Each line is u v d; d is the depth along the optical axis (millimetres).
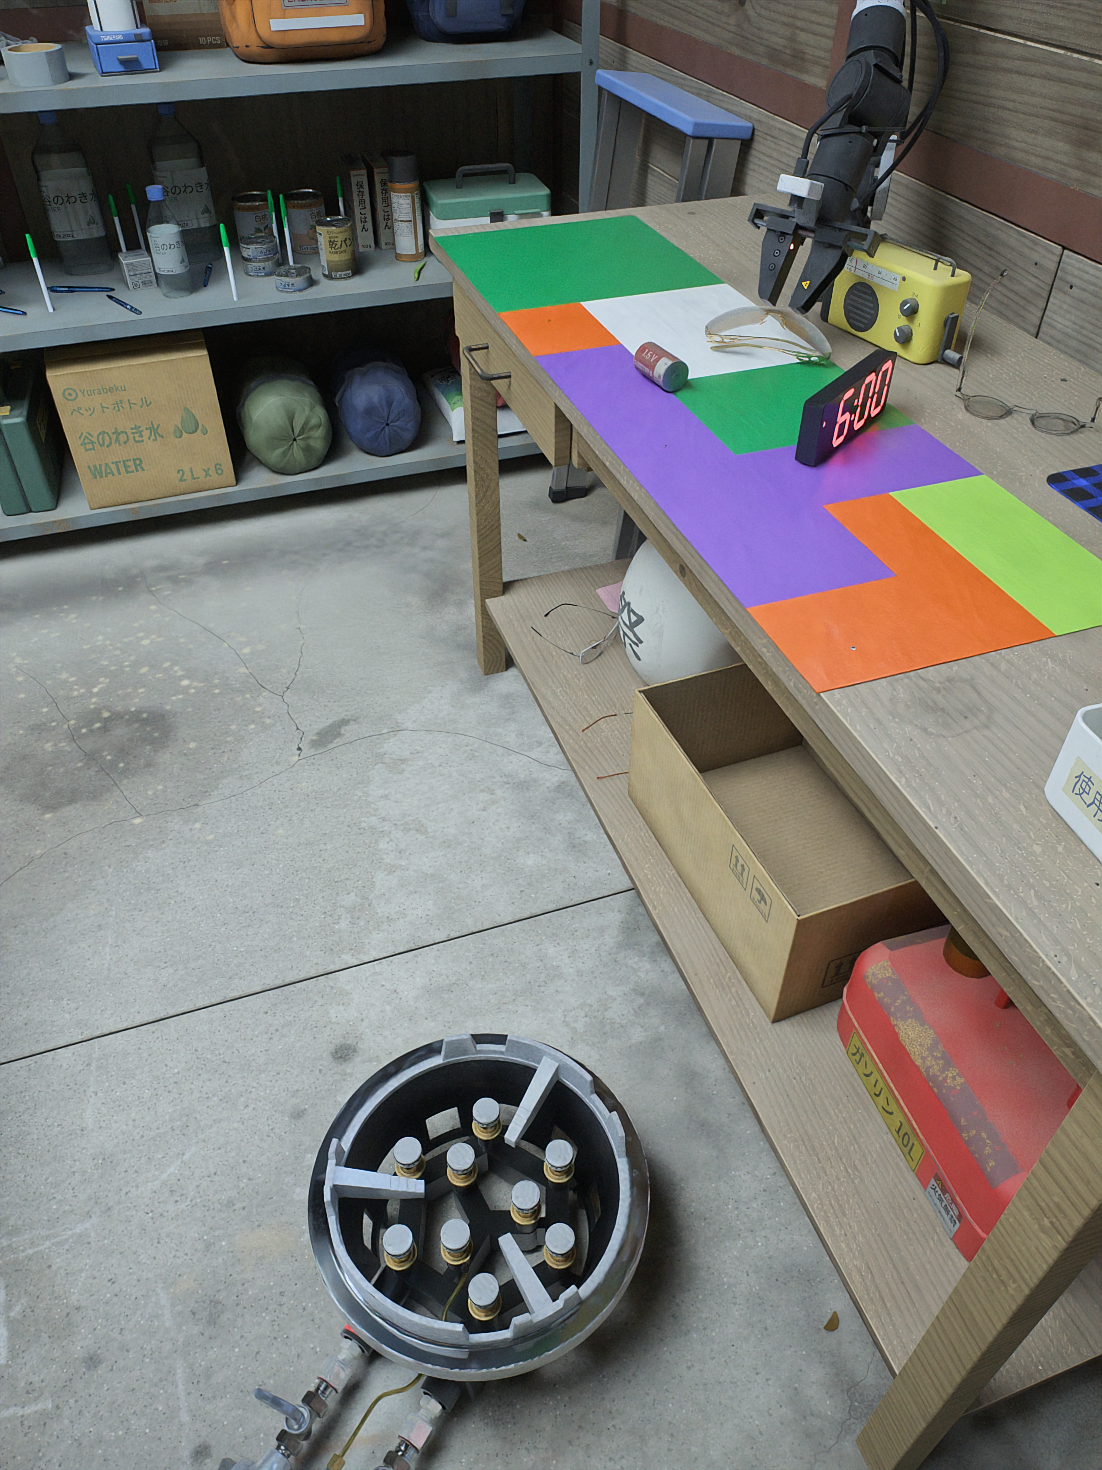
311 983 1532
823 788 1569
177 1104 1392
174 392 2235
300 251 2389
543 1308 1033
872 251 1140
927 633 821
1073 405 1124
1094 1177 644
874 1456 1067
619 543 2207
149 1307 1207
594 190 2105
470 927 1607
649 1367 1161
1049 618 835
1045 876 640
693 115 1724
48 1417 1126
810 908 1402
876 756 719
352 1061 1439
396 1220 1280
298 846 1730
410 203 2272
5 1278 1231
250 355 2503
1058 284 1222
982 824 672
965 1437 1111
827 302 1277
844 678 780
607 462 1077
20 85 1839
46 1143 1353
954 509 961
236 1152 1344
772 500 973
